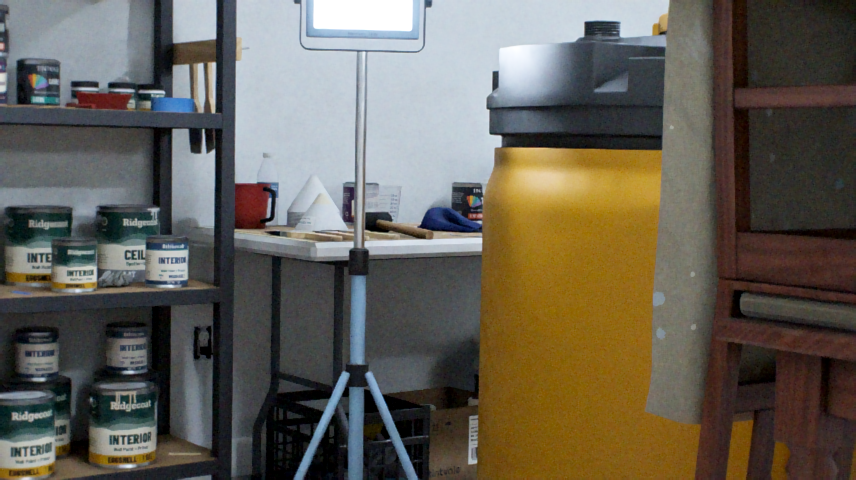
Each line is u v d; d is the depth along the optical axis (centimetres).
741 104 193.5
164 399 403.0
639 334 271.3
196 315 413.9
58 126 386.0
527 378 288.5
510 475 294.2
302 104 430.3
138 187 400.7
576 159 279.7
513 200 292.1
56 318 389.1
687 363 200.3
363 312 321.5
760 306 190.1
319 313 438.6
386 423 319.8
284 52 425.5
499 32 472.9
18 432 343.8
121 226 377.2
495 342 299.9
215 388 373.9
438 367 466.9
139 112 354.3
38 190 383.9
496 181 302.9
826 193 219.4
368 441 416.3
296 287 433.1
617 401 274.0
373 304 450.2
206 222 413.9
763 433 205.5
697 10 197.3
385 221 387.7
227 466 375.2
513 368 292.6
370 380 321.1
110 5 392.5
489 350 303.5
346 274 443.5
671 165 199.1
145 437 363.2
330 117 436.4
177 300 363.7
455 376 471.3
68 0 385.4
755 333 184.7
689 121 198.3
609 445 275.2
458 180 466.8
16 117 336.2
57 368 373.8
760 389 203.0
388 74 447.9
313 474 411.1
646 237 269.8
